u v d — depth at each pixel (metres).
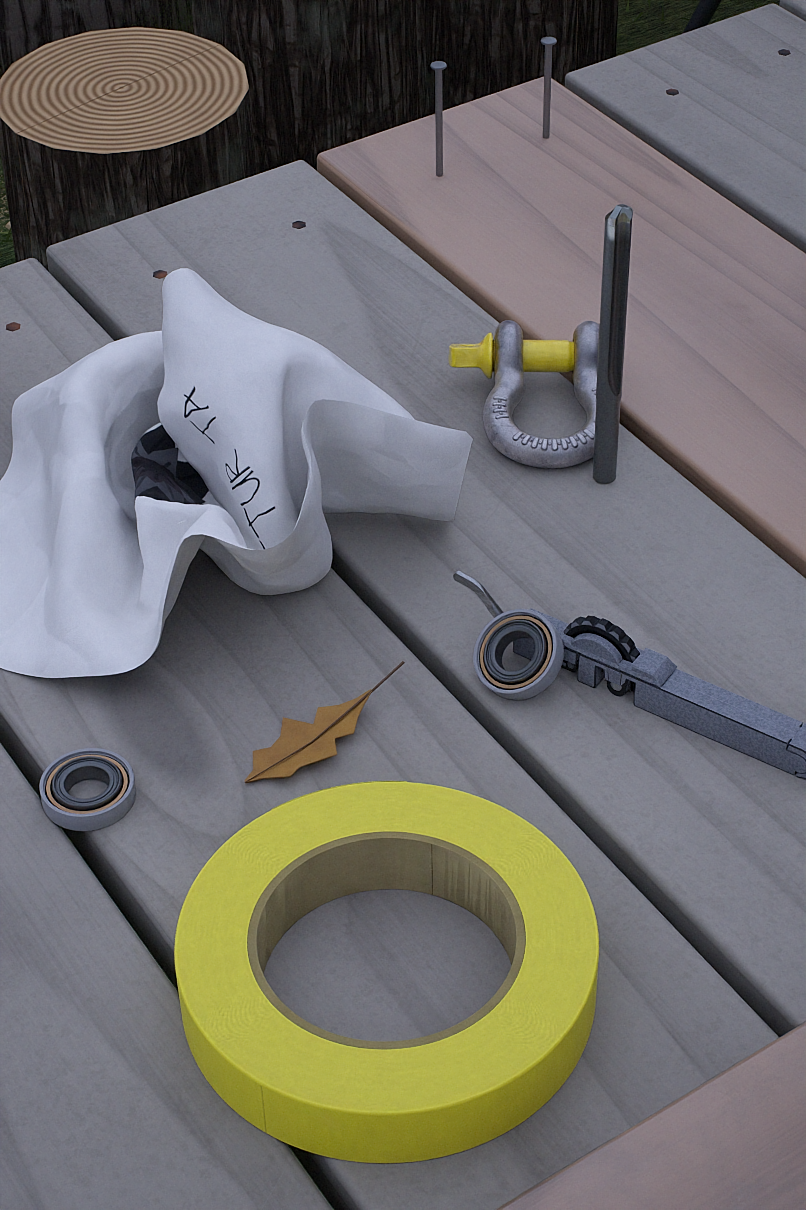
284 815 0.680
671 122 1.037
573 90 1.073
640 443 0.855
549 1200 0.576
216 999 0.628
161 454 0.822
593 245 0.960
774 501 0.827
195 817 0.713
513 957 0.658
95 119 1.927
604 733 0.738
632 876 0.703
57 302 0.935
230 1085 0.620
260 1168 0.614
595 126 1.036
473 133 1.033
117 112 1.935
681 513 0.823
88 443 0.790
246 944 0.643
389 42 2.210
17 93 1.964
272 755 0.733
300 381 0.793
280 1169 0.613
